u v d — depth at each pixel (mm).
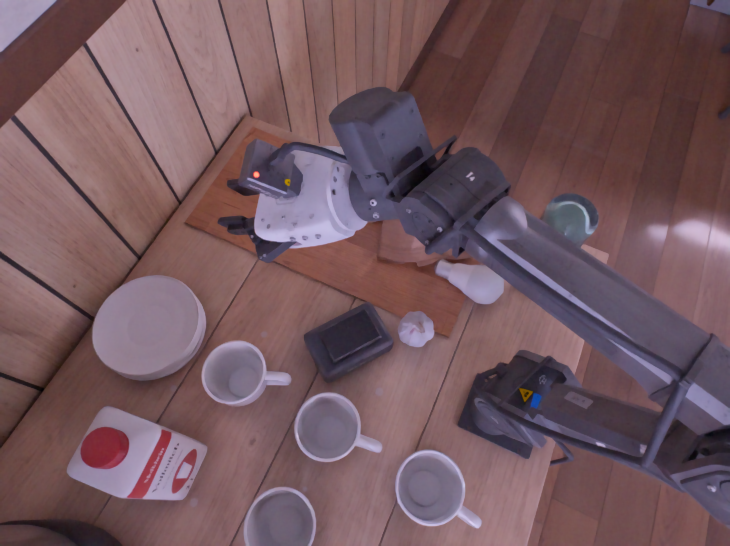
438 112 1967
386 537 638
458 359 736
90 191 653
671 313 342
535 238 377
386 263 796
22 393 683
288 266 792
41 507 649
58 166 593
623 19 2196
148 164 737
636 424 438
